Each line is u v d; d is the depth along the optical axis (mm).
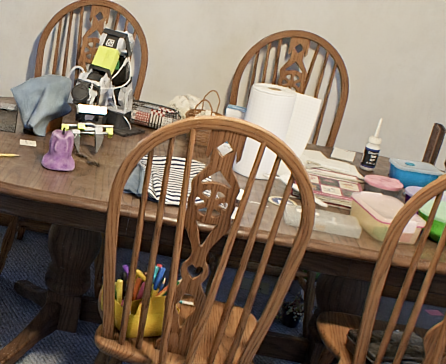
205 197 1885
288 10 3383
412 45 3358
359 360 2137
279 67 3466
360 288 2663
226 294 3532
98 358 2555
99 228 2299
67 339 3004
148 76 3561
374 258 2162
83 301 2900
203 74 3523
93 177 2410
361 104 3468
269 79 3489
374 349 2191
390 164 2779
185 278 2010
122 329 2113
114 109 2895
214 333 2278
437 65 3370
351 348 2261
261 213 1870
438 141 2793
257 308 3448
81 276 2827
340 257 2228
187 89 3555
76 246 2749
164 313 1987
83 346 2974
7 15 3560
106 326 2139
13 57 3620
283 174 2660
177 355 2128
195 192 1884
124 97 2861
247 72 3493
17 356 2752
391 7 3320
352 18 3357
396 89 3427
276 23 3407
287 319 3317
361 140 3520
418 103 3433
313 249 2178
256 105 2552
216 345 2073
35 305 3210
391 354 2178
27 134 2723
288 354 2853
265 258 1923
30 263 3554
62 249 2766
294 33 3329
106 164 2541
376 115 3475
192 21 3454
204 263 1976
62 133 2407
